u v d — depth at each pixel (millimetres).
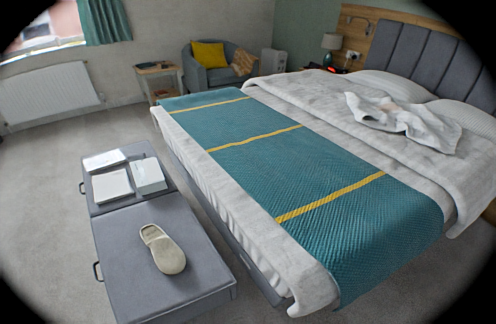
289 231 677
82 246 1279
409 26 1545
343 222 702
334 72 2176
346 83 1553
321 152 989
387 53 1816
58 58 2093
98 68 2363
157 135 2235
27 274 1105
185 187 1676
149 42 2414
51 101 2276
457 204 774
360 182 845
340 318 983
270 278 776
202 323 976
